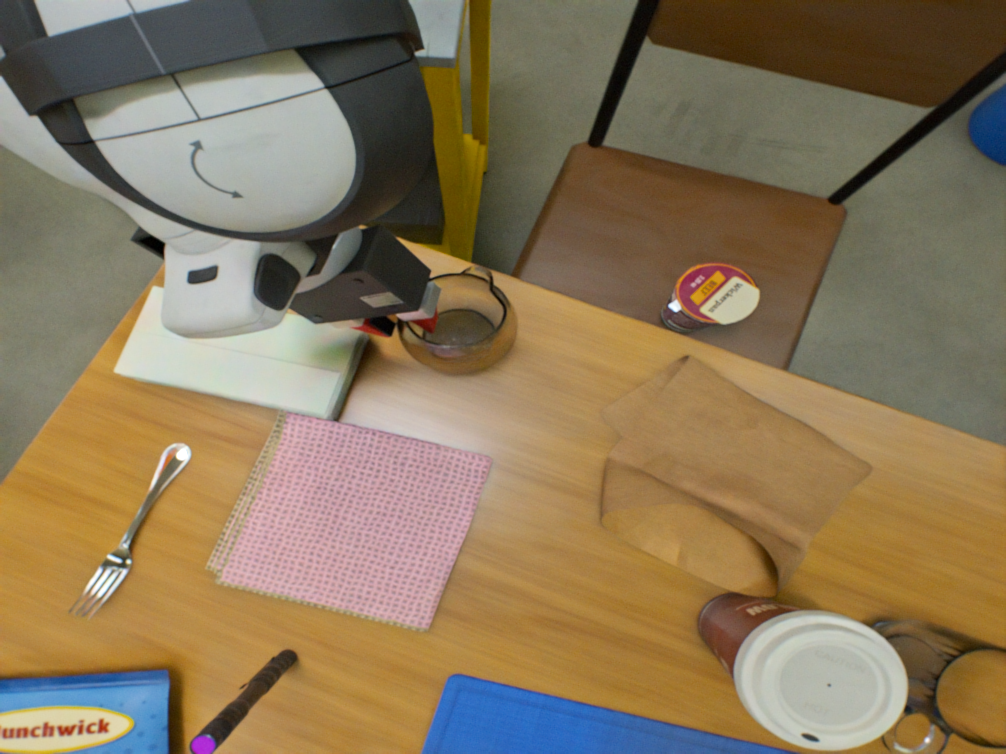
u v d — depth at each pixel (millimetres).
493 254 1268
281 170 146
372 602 436
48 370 1227
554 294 485
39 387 1221
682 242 793
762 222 797
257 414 469
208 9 116
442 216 1066
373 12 131
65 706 404
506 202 1288
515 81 1337
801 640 326
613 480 434
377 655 438
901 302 1248
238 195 152
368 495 449
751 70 1341
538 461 462
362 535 444
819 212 800
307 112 136
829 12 538
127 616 443
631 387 472
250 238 172
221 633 441
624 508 410
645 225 797
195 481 460
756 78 1337
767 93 1331
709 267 678
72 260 1268
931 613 443
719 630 392
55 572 449
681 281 675
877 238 1272
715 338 771
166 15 116
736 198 803
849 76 598
